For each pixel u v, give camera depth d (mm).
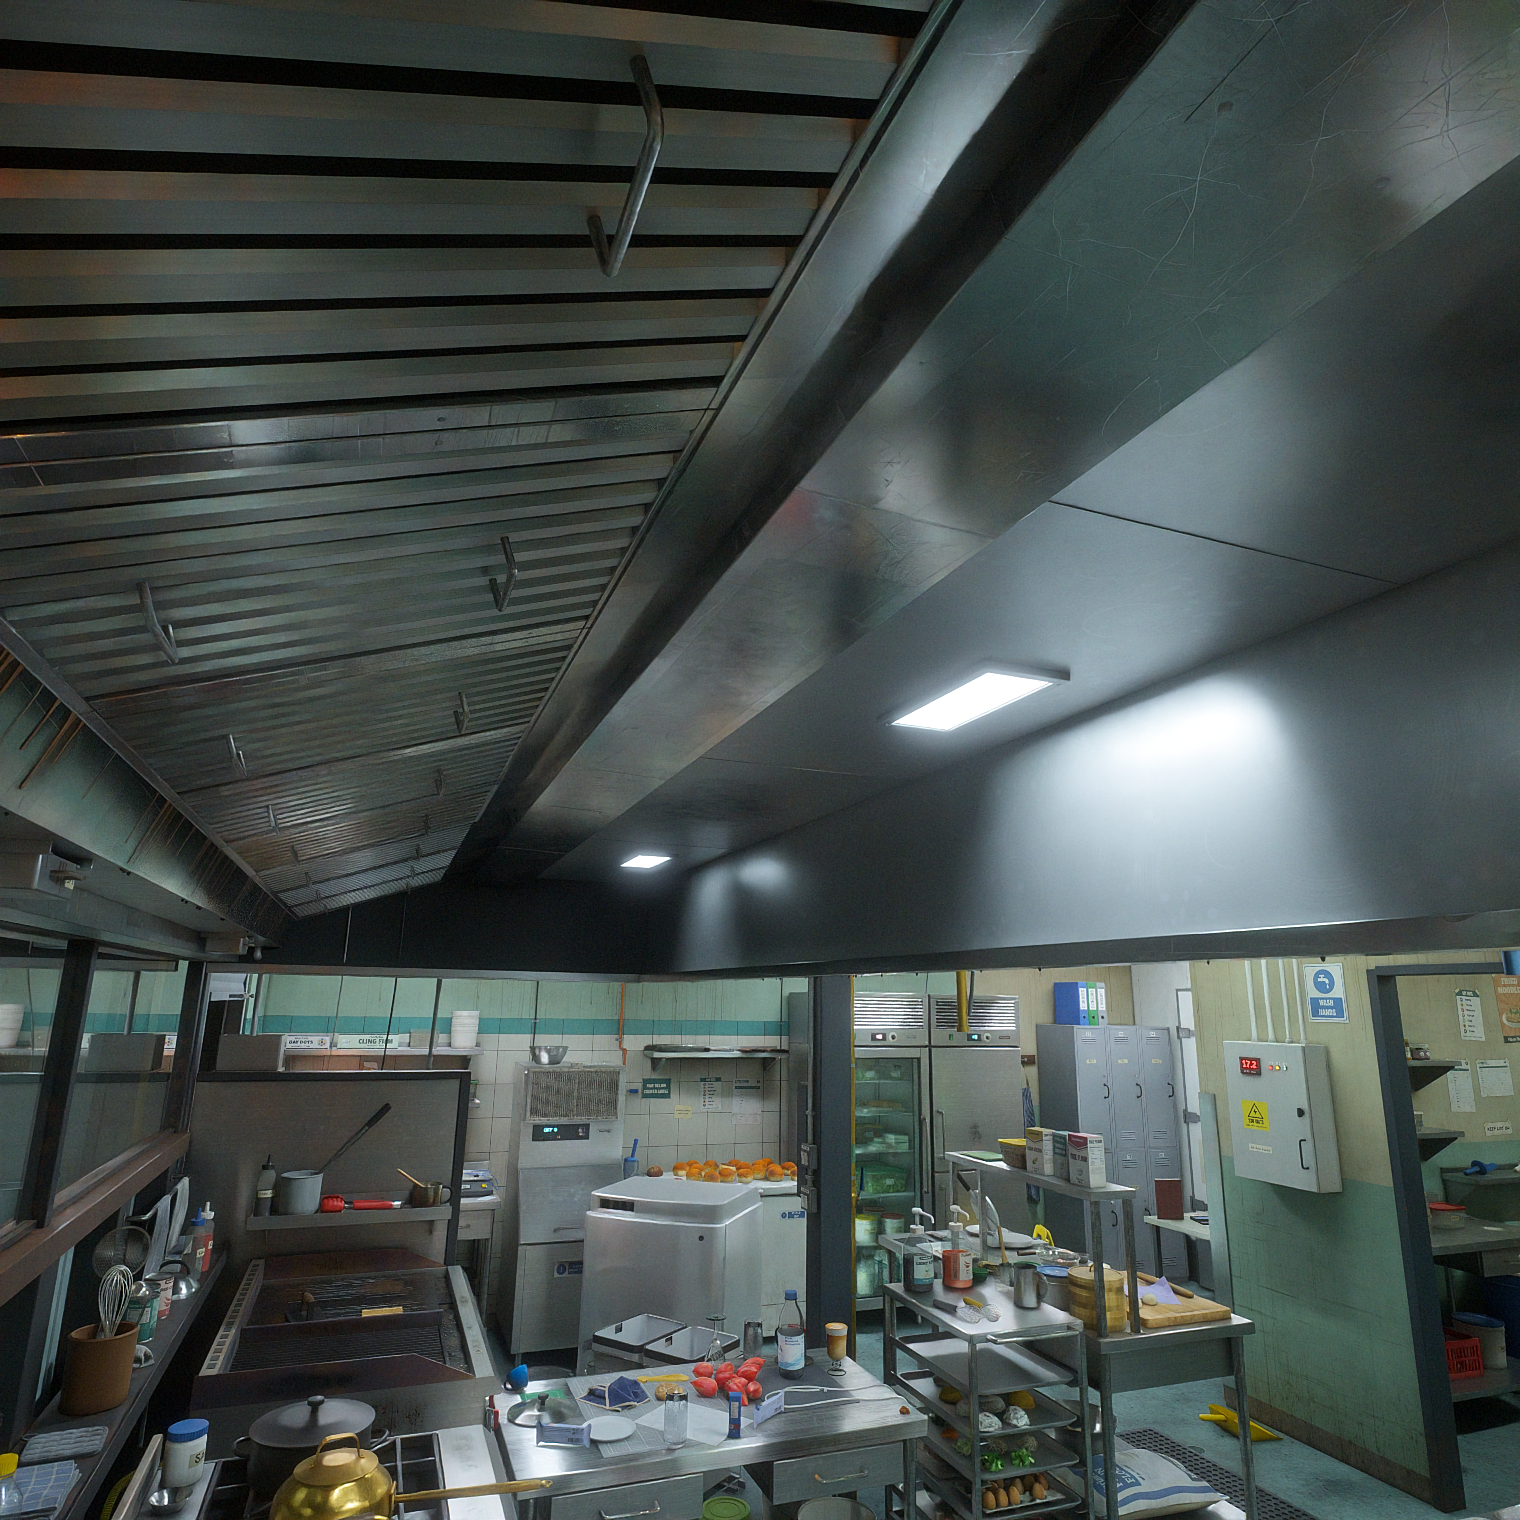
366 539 824
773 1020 6775
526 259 542
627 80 441
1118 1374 3299
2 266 444
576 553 995
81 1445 1960
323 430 634
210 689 1035
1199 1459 4253
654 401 722
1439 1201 5522
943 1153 6171
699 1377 3106
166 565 764
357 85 416
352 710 1272
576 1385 3154
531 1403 2952
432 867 3391
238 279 489
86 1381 2132
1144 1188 7045
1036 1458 3225
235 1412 2454
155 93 387
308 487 719
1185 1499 3340
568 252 550
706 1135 6437
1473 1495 3996
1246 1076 4751
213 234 478
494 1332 5716
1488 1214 5638
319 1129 3755
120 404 555
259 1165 3659
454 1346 2986
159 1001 3572
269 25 370
